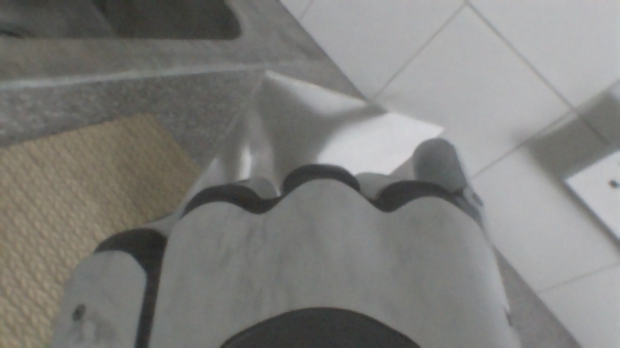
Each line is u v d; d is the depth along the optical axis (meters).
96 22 0.503
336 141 0.149
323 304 0.051
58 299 0.143
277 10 0.450
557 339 0.371
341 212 0.062
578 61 0.320
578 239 0.362
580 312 0.381
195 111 0.260
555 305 0.394
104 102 0.219
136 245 0.066
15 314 0.133
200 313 0.051
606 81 0.313
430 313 0.051
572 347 0.379
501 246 0.409
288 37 0.422
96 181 0.181
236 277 0.055
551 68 0.333
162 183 0.203
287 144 0.139
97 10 0.514
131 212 0.182
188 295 0.053
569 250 0.370
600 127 0.325
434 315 0.051
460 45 0.371
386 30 0.410
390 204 0.068
